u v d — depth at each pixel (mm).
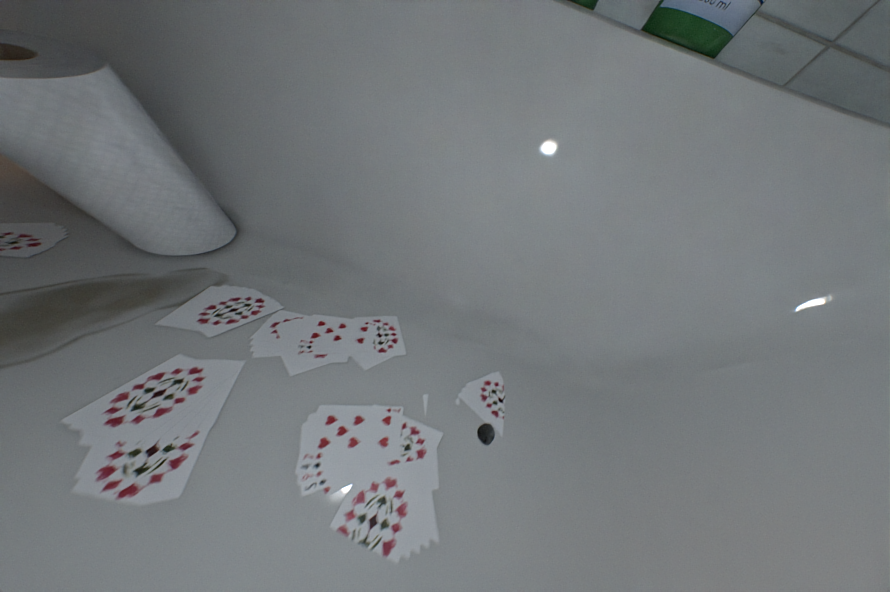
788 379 269
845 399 233
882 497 190
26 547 157
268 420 247
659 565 225
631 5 242
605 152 274
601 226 328
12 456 184
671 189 281
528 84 250
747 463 249
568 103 254
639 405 345
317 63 273
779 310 290
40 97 195
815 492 212
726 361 314
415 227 388
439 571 201
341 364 314
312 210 400
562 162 291
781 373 275
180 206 313
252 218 423
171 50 291
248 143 349
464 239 385
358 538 202
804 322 277
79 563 158
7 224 326
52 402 212
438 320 421
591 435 326
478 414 314
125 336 267
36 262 300
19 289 272
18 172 395
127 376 241
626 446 311
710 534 228
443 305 445
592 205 314
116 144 240
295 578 178
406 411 292
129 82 323
